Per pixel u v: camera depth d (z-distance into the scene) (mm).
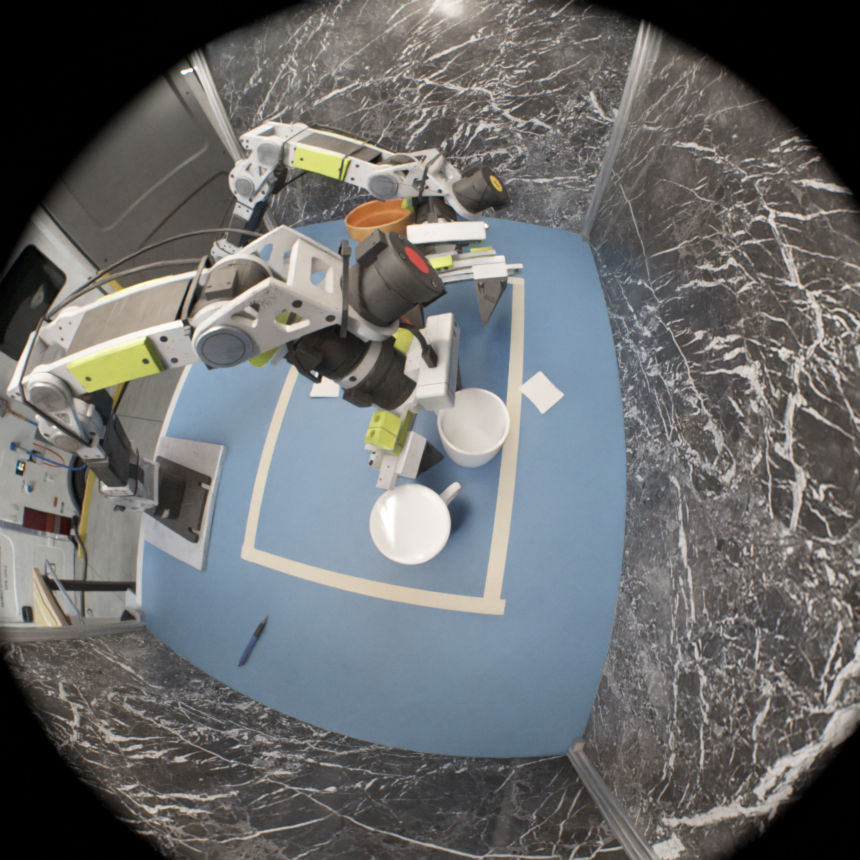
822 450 94
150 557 407
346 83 224
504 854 113
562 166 419
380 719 346
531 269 559
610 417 465
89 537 1127
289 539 423
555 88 219
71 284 618
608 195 426
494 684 363
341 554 417
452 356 250
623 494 431
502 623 389
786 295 107
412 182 257
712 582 203
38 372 56
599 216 500
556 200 523
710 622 187
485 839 140
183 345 137
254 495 441
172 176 361
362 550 419
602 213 480
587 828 134
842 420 73
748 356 174
